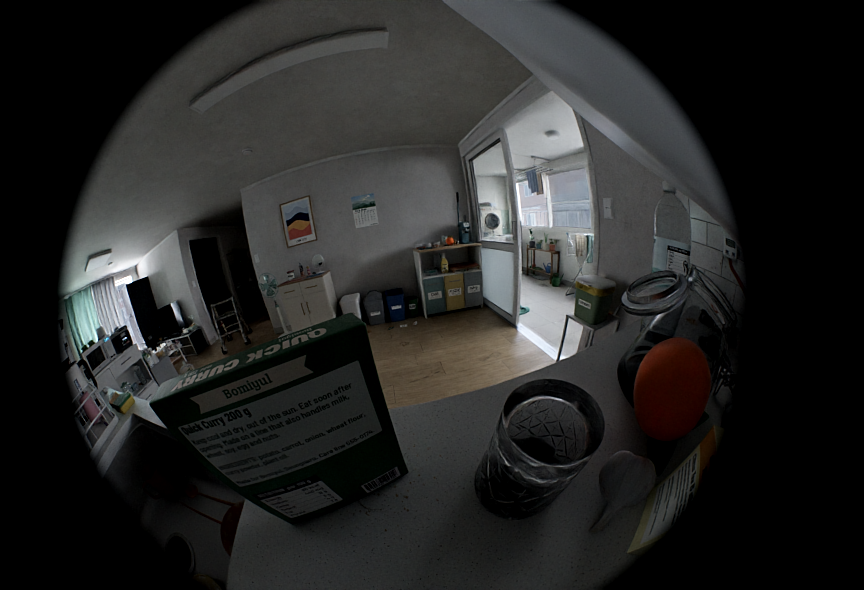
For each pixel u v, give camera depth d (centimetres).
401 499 13.1
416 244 256.4
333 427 10.0
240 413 6.9
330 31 27.1
